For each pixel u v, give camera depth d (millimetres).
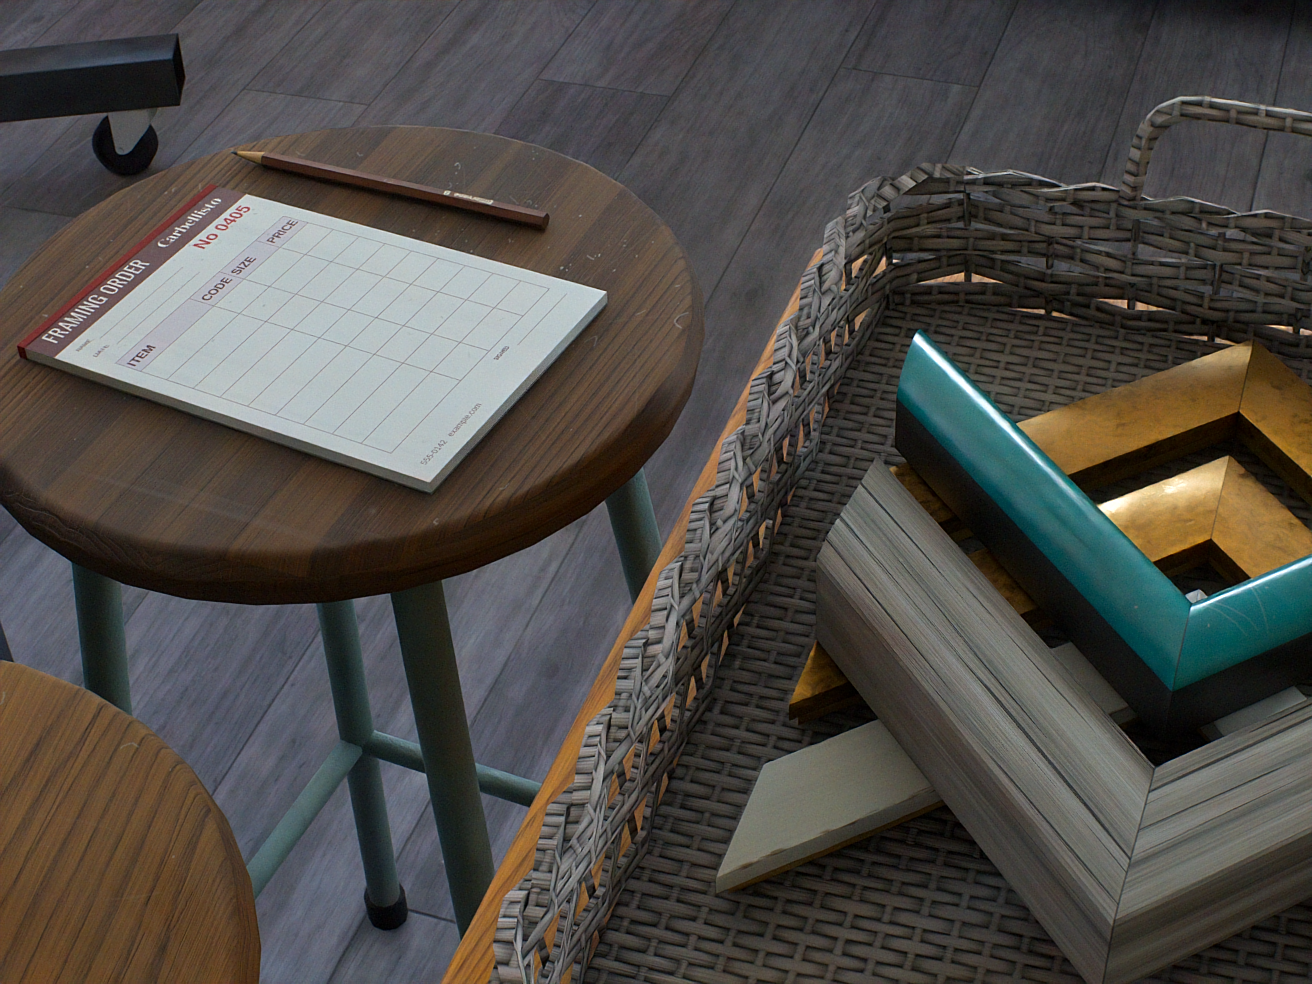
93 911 690
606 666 697
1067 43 2407
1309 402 742
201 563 824
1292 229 766
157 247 974
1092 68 2362
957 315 822
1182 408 742
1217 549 689
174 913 688
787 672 682
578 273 954
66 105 2192
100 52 2186
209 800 733
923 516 677
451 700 918
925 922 604
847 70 2375
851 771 622
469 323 917
